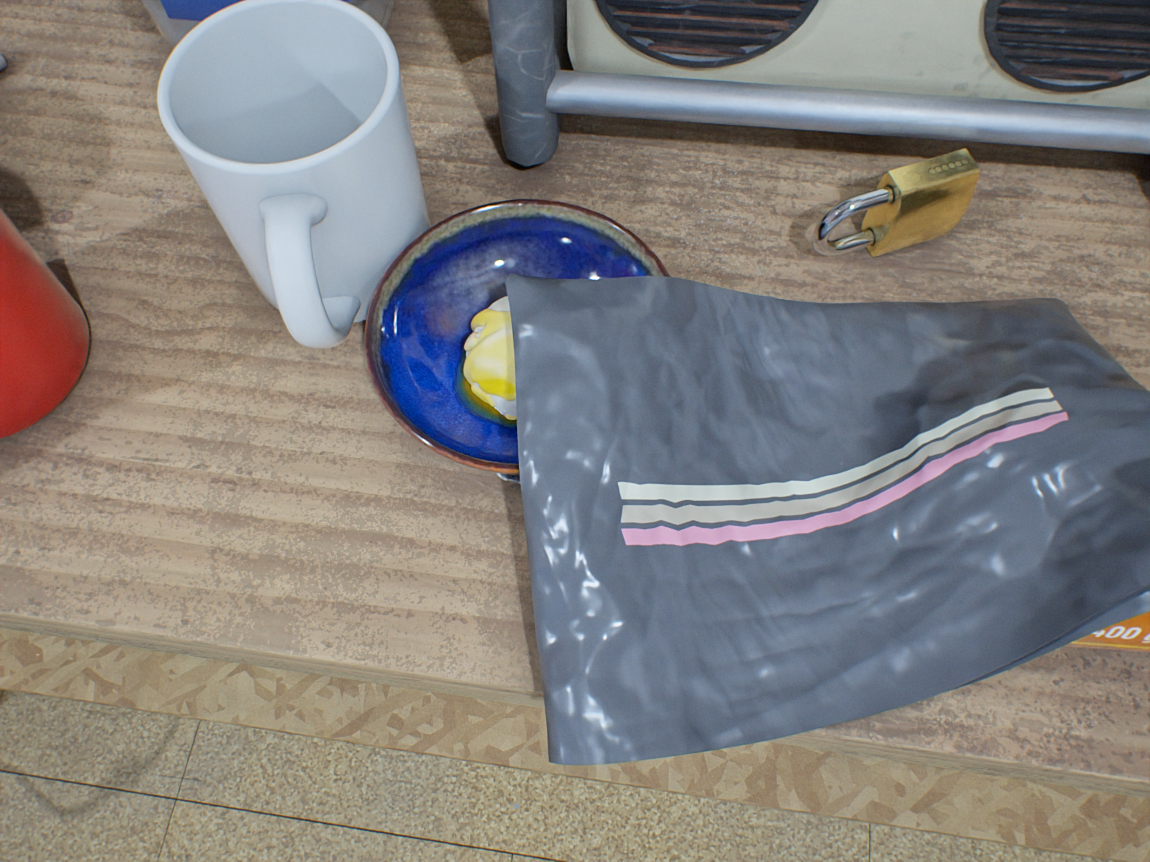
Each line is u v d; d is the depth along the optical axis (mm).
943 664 288
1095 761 306
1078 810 883
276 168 295
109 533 346
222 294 390
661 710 295
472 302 373
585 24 373
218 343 380
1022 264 389
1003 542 288
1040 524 282
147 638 337
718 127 424
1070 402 305
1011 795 890
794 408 354
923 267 390
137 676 952
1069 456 287
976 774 898
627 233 357
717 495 328
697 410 332
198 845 1088
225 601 334
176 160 421
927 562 303
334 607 332
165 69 313
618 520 304
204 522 347
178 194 413
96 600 335
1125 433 282
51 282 351
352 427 363
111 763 1128
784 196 407
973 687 317
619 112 374
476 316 350
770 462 341
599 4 359
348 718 931
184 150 300
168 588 336
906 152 416
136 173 418
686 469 325
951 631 290
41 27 459
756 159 416
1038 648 275
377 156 313
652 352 324
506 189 411
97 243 402
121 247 401
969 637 286
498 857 1077
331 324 320
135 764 1127
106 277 395
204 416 366
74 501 351
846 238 384
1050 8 340
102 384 373
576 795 1104
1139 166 410
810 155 416
